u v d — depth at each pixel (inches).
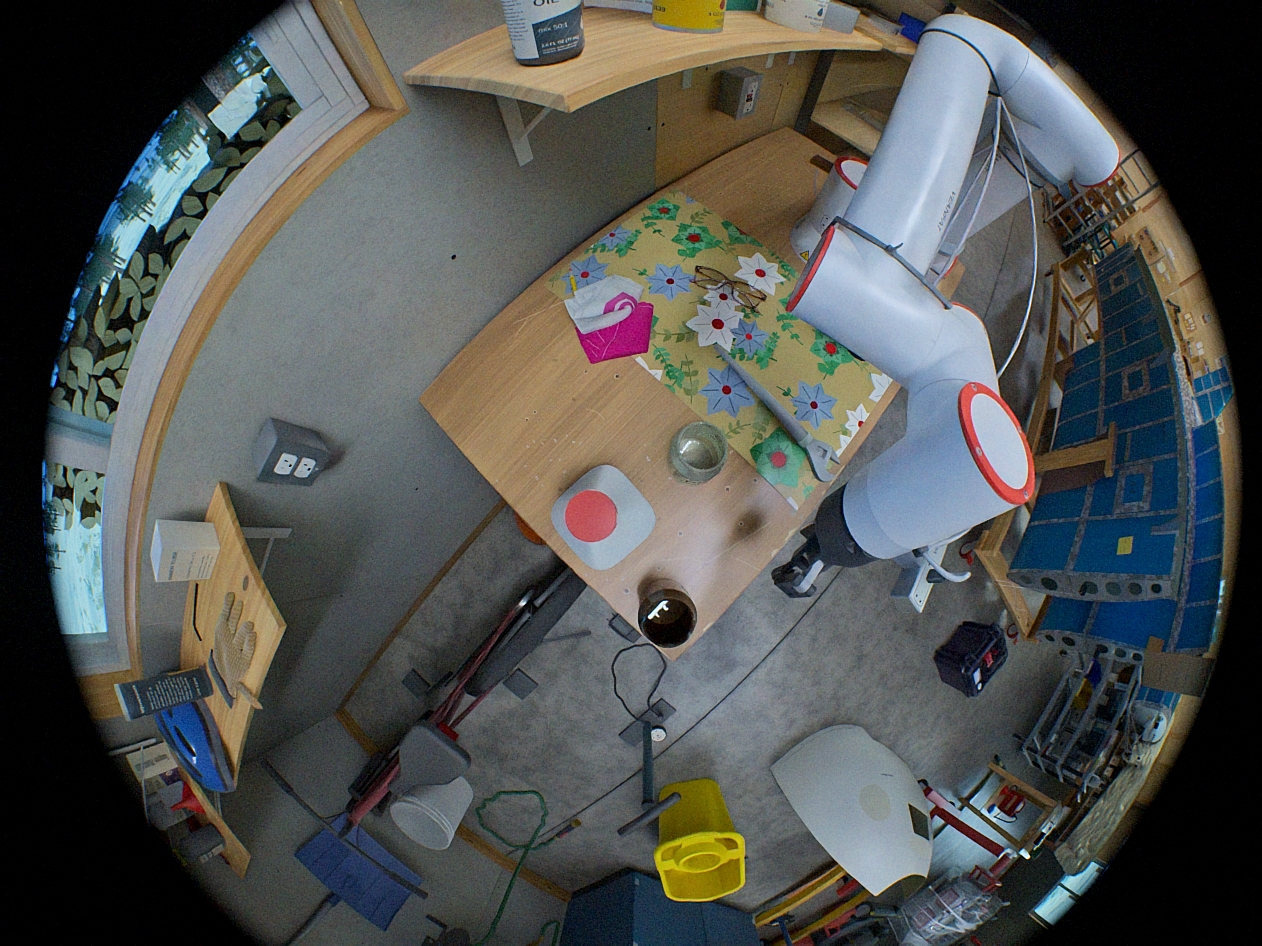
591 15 5.77
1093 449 29.94
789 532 21.97
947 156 5.10
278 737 30.98
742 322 23.20
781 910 41.96
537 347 23.17
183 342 6.36
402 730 53.44
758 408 22.62
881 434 58.57
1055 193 75.81
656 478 22.31
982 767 50.26
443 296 18.58
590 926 35.26
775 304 23.36
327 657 35.24
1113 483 24.77
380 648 51.95
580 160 17.15
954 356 7.54
